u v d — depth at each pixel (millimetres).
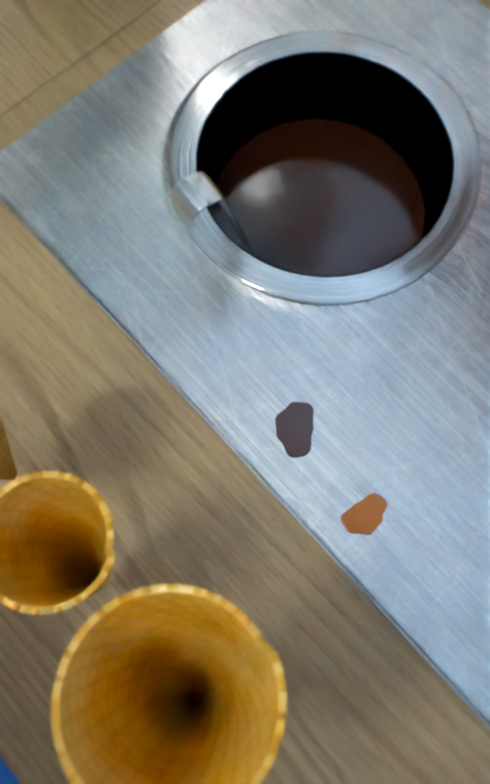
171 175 493
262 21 533
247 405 458
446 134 500
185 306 475
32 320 476
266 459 449
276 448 451
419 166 549
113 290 479
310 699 415
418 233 542
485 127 508
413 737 409
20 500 317
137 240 488
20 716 414
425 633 422
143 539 439
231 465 450
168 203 493
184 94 517
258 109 547
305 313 472
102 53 529
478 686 414
